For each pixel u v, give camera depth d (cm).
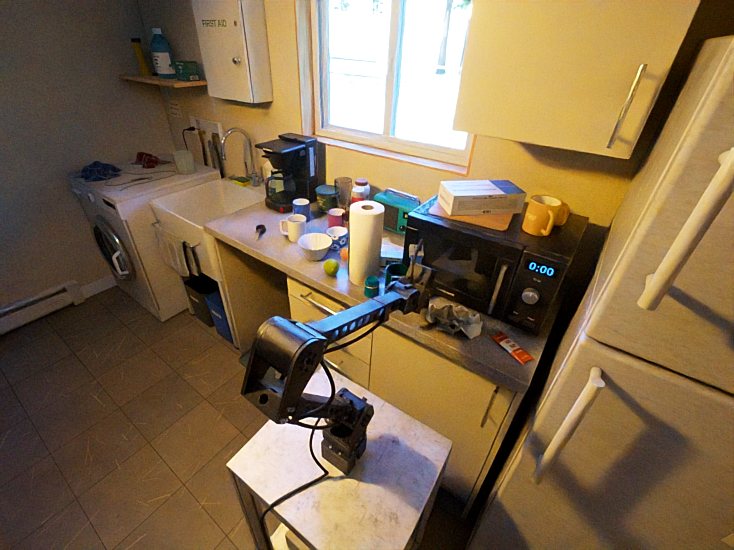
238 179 215.9
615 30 73.3
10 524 137.4
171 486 150.1
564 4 76.3
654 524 69.6
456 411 115.4
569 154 114.0
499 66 88.7
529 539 95.6
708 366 52.3
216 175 227.3
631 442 65.1
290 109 179.4
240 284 190.2
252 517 99.4
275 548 120.6
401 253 129.6
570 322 99.5
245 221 163.3
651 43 70.9
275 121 189.8
